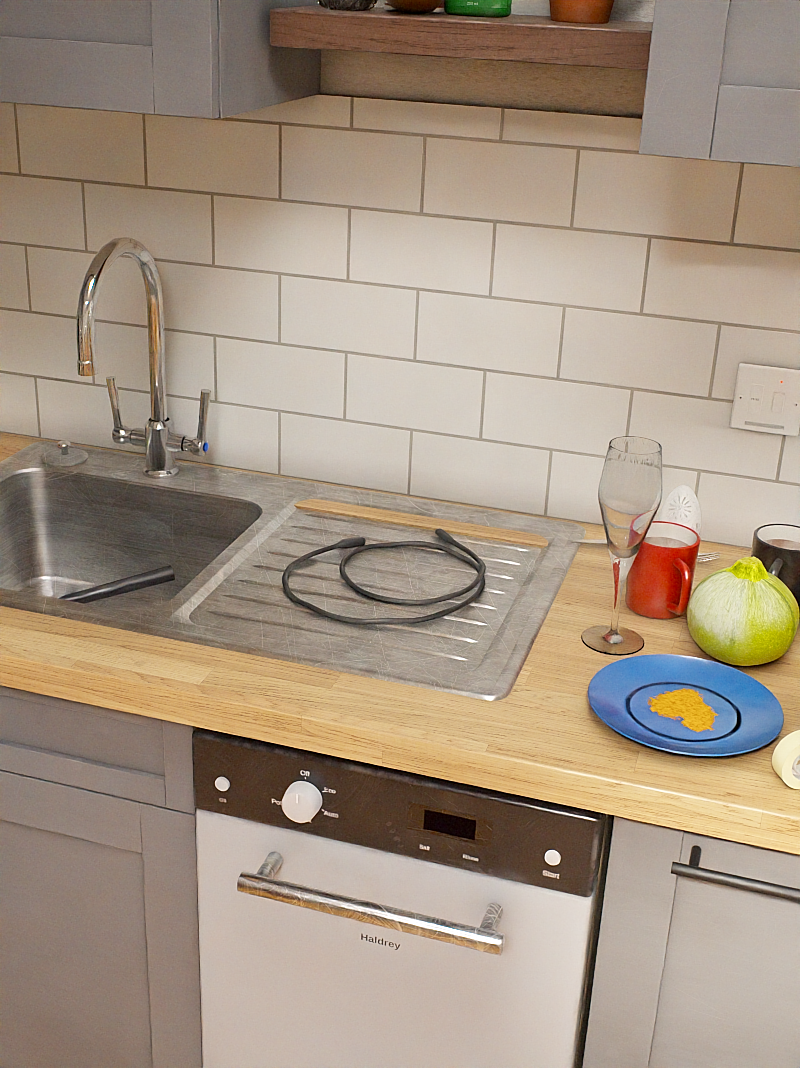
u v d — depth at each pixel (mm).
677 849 1331
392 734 1336
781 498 1750
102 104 1484
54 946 1673
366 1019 1515
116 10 1446
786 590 1469
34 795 1573
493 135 1685
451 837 1375
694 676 1443
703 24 1267
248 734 1390
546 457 1829
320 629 1536
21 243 1950
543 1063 1460
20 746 1554
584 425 1795
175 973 1614
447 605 1610
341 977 1502
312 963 1507
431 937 1362
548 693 1421
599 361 1755
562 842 1336
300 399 1909
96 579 1988
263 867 1435
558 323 1752
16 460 1975
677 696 1405
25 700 1531
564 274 1725
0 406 2072
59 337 1992
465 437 1854
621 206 1670
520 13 1629
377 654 1493
